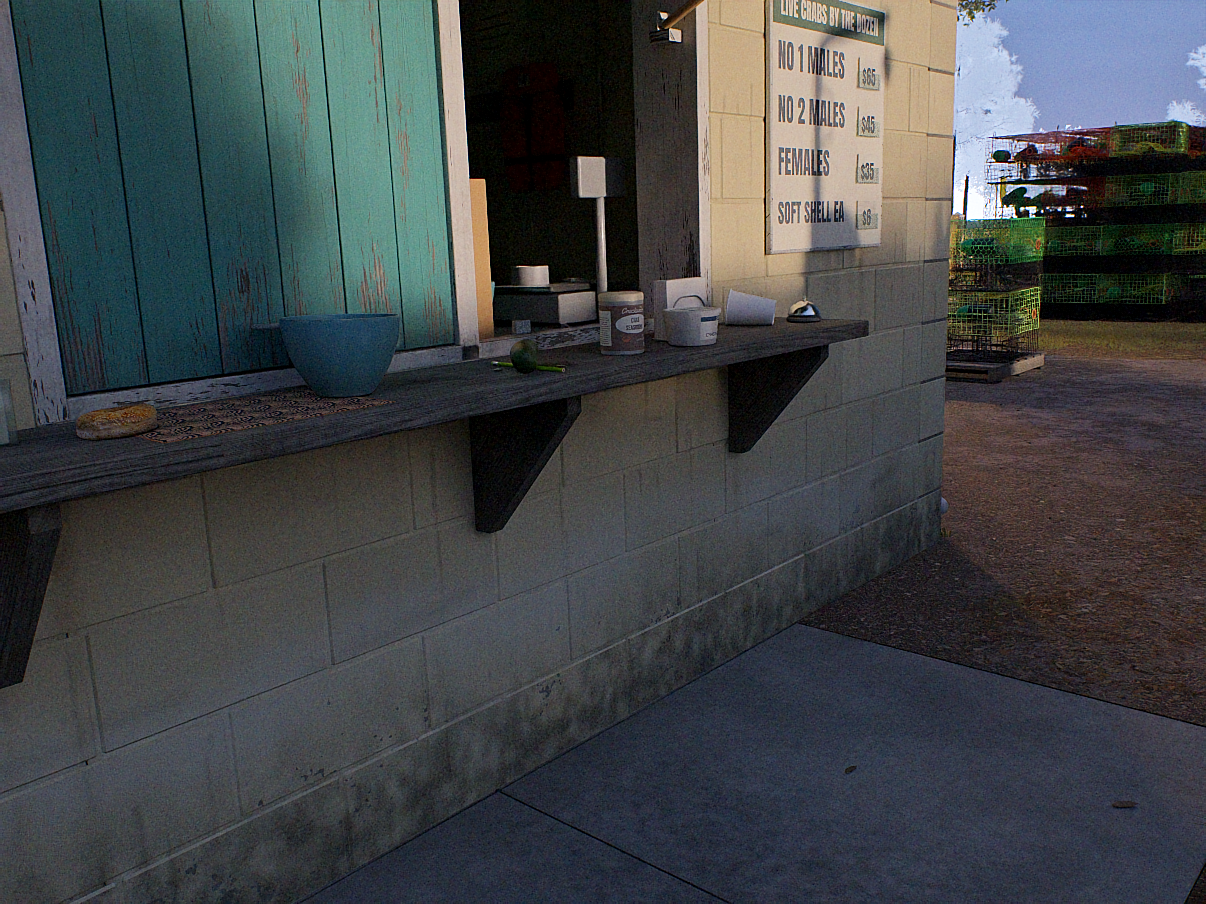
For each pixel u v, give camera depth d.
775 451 2.883
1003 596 3.215
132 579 1.564
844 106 2.913
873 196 3.095
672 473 2.541
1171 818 2.009
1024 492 4.413
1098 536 3.775
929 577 3.411
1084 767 2.206
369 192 1.812
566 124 4.380
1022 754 2.269
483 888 1.874
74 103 1.439
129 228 1.517
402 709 1.987
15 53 1.369
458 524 2.039
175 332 1.582
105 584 1.535
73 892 1.552
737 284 2.659
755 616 2.900
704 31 2.441
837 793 2.142
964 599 3.203
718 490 2.696
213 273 1.617
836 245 2.967
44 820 1.508
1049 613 3.064
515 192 4.655
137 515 1.559
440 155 1.919
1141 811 2.036
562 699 2.330
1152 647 2.798
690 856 1.946
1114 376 7.431
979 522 4.004
